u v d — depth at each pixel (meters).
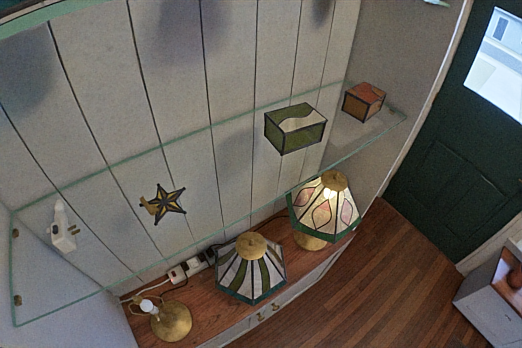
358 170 0.843
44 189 0.378
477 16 0.836
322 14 0.517
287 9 0.458
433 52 0.460
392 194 1.869
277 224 1.014
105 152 0.424
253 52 0.485
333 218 0.713
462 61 1.026
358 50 0.644
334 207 0.707
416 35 0.477
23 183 0.342
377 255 1.610
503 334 0.853
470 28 0.901
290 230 0.993
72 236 0.317
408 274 1.480
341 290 1.441
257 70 0.521
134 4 0.300
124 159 0.460
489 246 1.168
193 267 0.834
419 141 1.489
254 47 0.478
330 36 0.580
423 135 1.445
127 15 0.305
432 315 1.236
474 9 0.831
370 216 1.860
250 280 0.652
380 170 0.754
